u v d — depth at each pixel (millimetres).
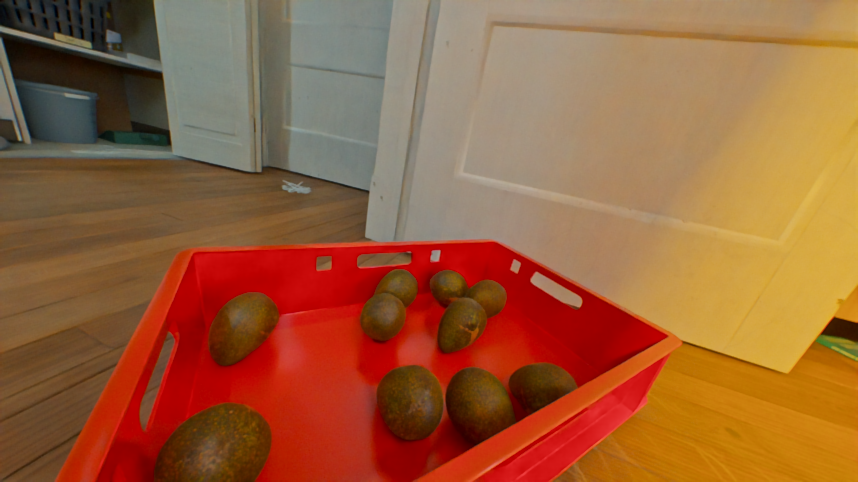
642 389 381
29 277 445
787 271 523
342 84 1451
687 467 344
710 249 556
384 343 446
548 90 591
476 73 622
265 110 1629
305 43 1444
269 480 252
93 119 1413
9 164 923
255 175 1448
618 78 545
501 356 468
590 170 602
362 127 1479
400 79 719
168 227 701
